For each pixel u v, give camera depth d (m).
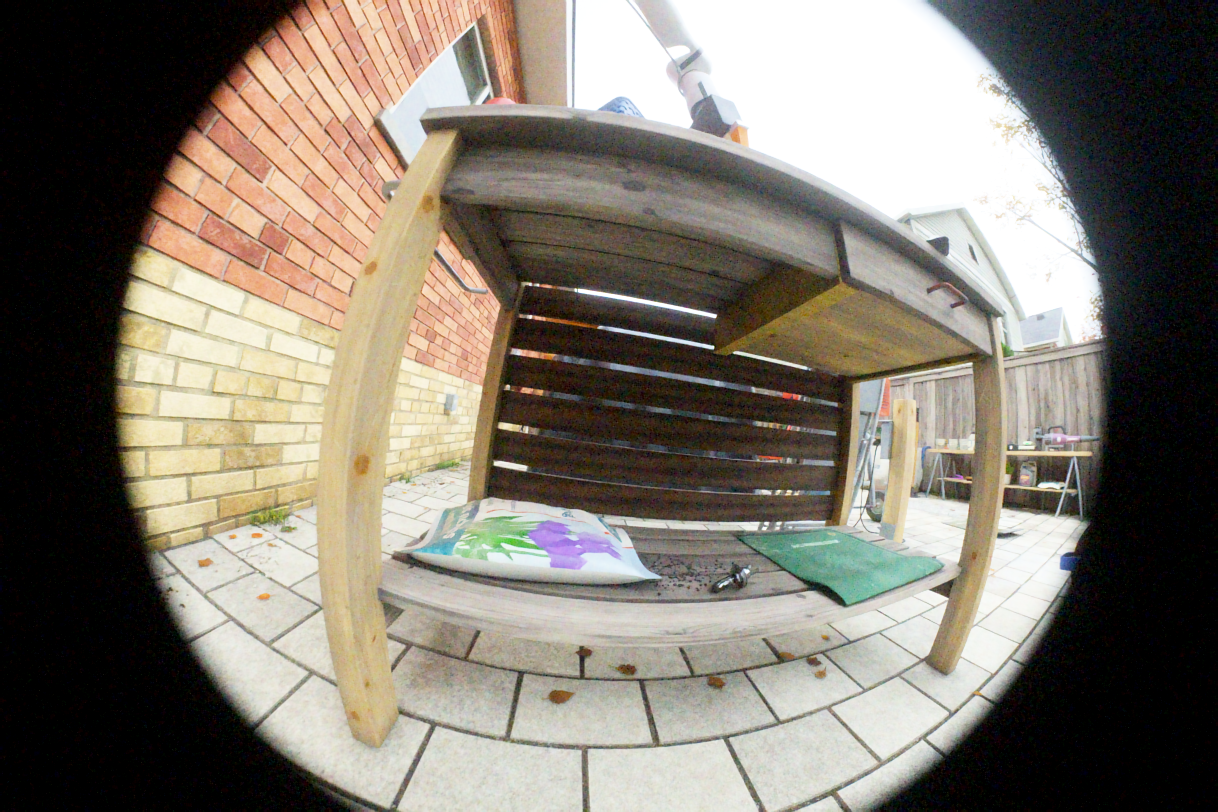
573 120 0.275
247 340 0.488
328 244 0.720
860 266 0.327
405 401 1.438
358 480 0.240
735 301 0.685
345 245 0.801
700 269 0.584
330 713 0.181
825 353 0.660
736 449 0.809
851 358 0.650
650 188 0.322
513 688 0.367
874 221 0.316
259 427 0.553
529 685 0.384
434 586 0.301
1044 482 1.095
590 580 0.385
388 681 0.235
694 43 0.364
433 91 1.076
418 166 0.266
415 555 0.324
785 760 0.216
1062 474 1.006
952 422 2.529
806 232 0.342
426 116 0.257
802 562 0.495
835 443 0.848
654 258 0.573
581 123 0.279
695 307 0.778
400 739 0.198
